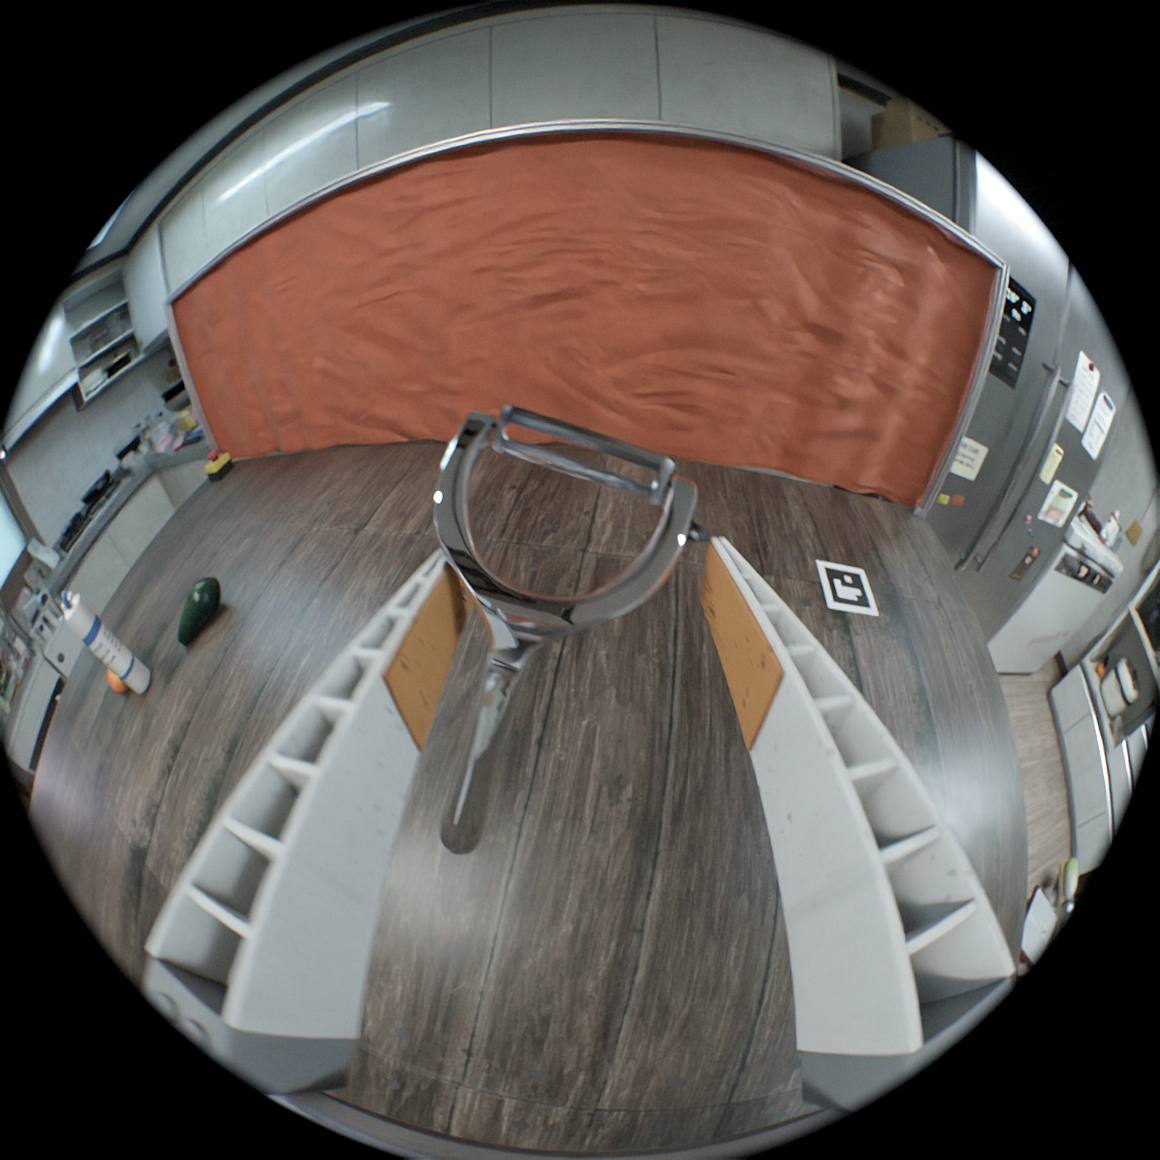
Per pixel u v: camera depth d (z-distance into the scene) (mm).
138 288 576
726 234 381
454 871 278
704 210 360
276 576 518
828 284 394
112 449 1026
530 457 108
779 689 61
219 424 762
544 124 259
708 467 678
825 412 556
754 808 309
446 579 95
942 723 331
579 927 246
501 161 329
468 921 246
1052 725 871
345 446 1014
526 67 310
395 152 531
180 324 487
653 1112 94
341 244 428
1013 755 267
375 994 179
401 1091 96
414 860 281
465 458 96
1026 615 844
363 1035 140
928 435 507
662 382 603
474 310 547
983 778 265
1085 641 835
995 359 364
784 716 58
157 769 280
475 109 436
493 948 230
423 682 79
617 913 254
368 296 523
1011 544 656
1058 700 868
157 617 458
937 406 458
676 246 420
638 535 555
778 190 296
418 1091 101
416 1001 182
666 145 284
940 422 475
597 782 337
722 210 351
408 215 401
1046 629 848
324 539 570
